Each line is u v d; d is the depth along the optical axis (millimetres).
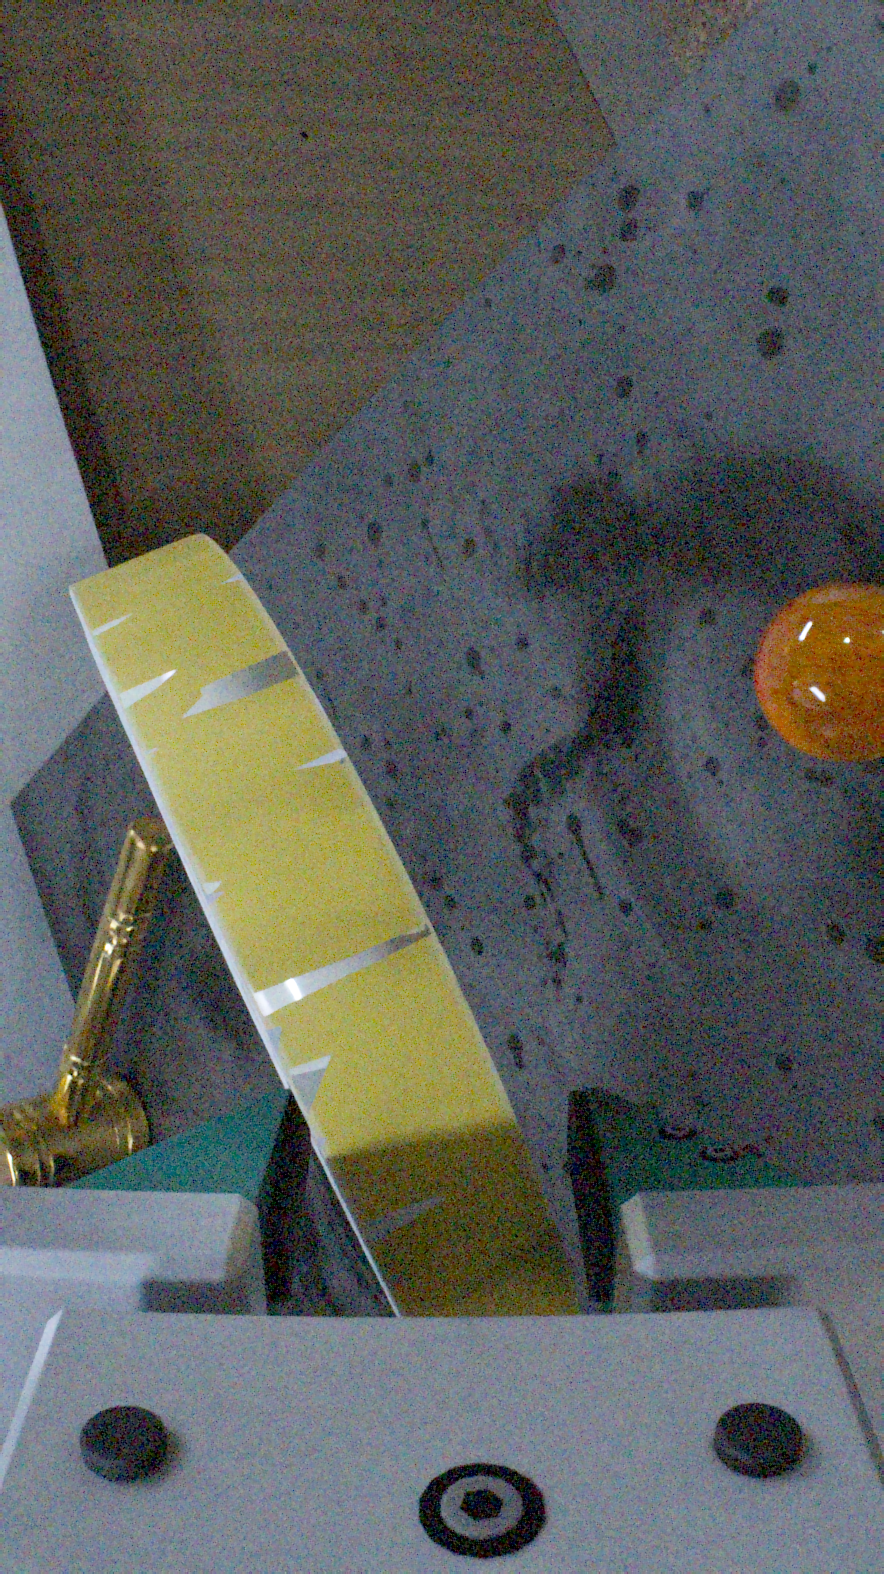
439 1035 125
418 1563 78
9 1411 113
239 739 131
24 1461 85
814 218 233
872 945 262
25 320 754
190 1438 88
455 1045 126
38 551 720
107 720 543
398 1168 125
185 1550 79
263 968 123
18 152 830
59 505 735
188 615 143
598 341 283
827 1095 280
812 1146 286
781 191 237
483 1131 127
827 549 250
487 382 315
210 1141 139
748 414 257
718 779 286
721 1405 92
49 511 730
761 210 242
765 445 255
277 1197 136
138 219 866
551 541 310
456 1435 89
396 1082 124
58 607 718
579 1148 146
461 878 369
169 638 140
